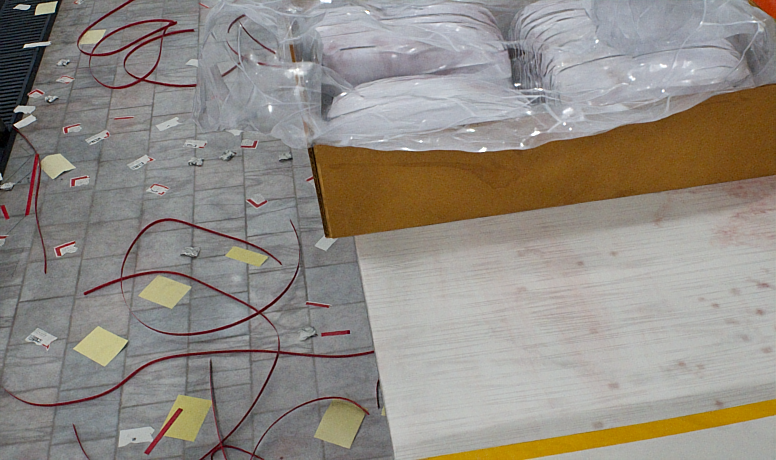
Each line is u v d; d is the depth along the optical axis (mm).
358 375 1657
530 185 820
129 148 2297
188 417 1601
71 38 2807
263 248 1959
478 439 654
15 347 1759
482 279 787
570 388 687
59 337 1775
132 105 2464
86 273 1923
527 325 741
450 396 686
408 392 691
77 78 2600
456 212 837
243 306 1818
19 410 1632
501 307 759
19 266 1952
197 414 1606
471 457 505
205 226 2030
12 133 2384
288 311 1799
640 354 710
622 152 800
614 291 767
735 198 859
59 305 1848
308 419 1584
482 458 502
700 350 710
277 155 2241
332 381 1649
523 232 835
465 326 743
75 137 2351
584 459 487
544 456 496
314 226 2010
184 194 2130
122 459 1536
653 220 839
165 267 1925
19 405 1641
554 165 799
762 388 676
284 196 2105
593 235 827
